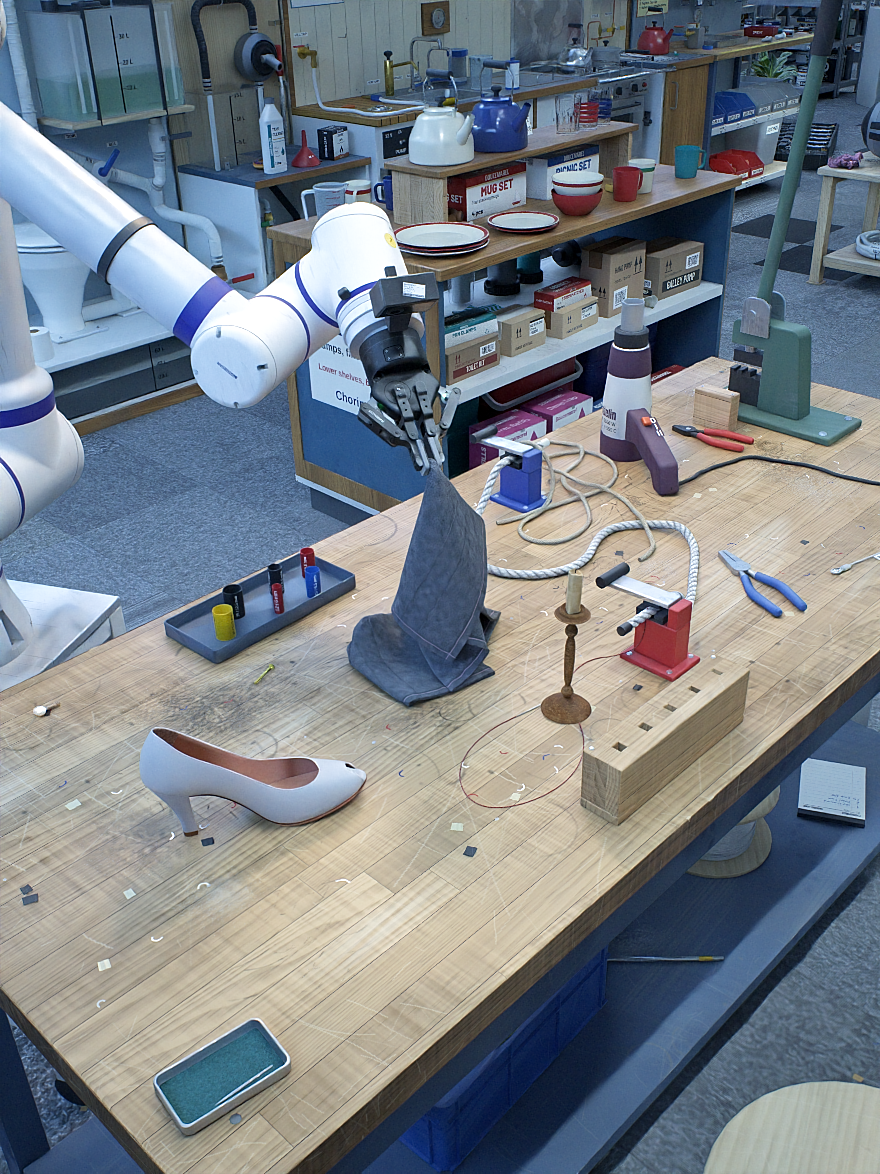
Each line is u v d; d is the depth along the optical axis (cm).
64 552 358.8
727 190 378.2
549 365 338.3
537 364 334.1
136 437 434.2
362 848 118.4
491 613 153.6
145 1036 99.5
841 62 1048.1
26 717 139.1
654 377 404.9
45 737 135.7
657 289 377.1
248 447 423.4
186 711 139.3
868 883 231.3
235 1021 100.6
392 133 498.2
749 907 200.3
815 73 180.7
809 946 218.1
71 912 112.0
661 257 372.5
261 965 105.8
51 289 430.3
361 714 137.8
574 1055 175.9
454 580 135.6
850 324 521.7
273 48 493.9
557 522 178.1
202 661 148.3
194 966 105.9
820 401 216.5
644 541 172.2
